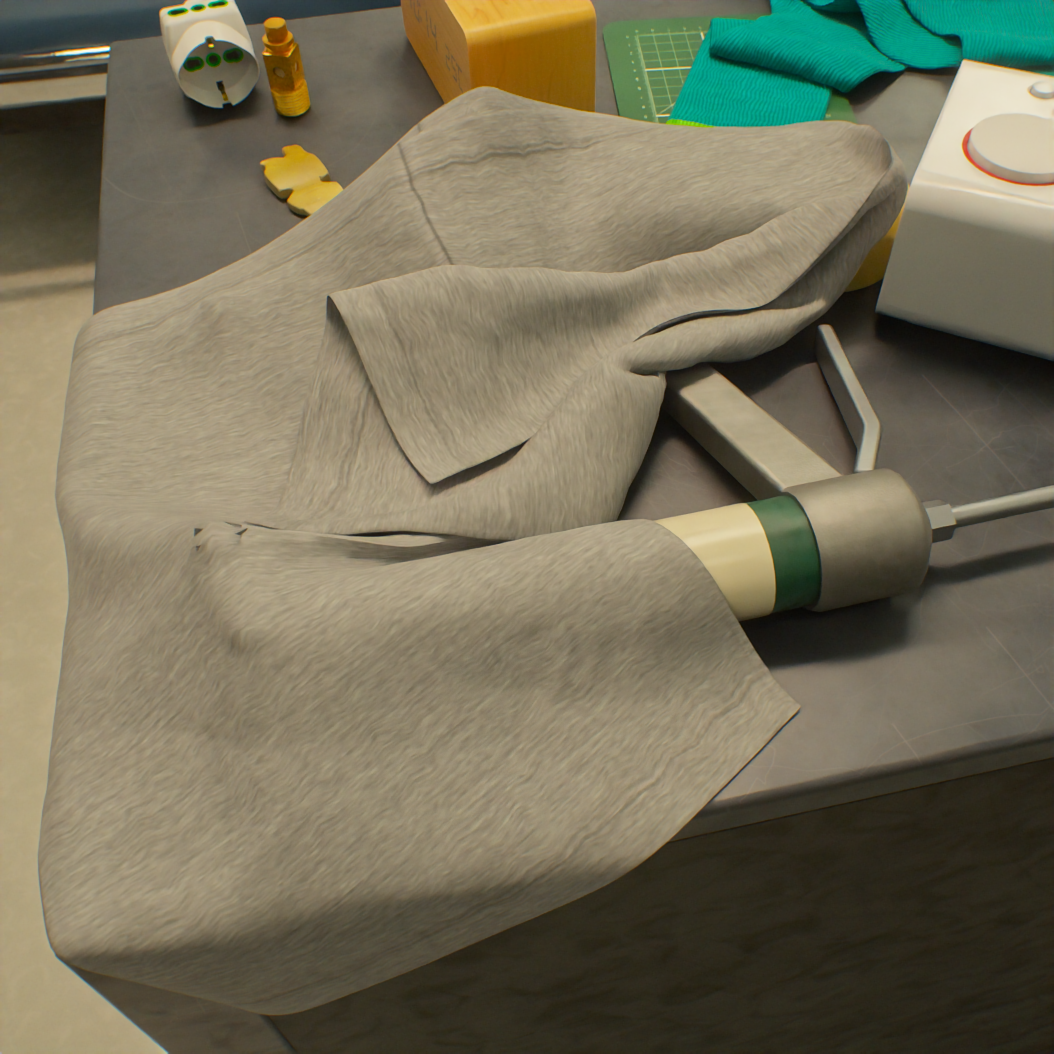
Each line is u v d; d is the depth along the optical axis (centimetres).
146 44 70.2
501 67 57.6
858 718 39.4
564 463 42.7
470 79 57.5
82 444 48.1
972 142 46.9
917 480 46.2
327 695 36.1
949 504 41.4
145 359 51.3
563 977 48.4
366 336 46.1
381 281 46.9
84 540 42.6
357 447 46.9
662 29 69.5
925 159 47.0
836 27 67.6
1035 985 72.0
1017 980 69.5
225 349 50.2
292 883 35.5
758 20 67.1
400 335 46.3
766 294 49.5
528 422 47.3
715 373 47.6
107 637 40.4
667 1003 55.6
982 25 67.2
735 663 39.4
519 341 48.1
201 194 60.0
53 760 39.1
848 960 56.7
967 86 50.5
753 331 48.2
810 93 64.0
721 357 47.6
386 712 36.6
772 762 38.4
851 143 53.1
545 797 37.0
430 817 36.4
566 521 42.5
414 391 46.5
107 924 35.1
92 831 36.9
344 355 47.9
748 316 48.8
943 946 58.8
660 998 54.6
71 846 36.6
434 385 46.7
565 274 49.0
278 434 48.0
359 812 36.0
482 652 37.1
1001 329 48.8
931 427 48.1
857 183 51.8
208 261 56.3
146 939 35.0
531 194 51.3
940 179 46.1
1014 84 50.5
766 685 39.7
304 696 36.1
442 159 49.2
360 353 46.2
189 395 49.8
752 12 71.2
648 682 38.5
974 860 48.2
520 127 51.7
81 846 36.6
